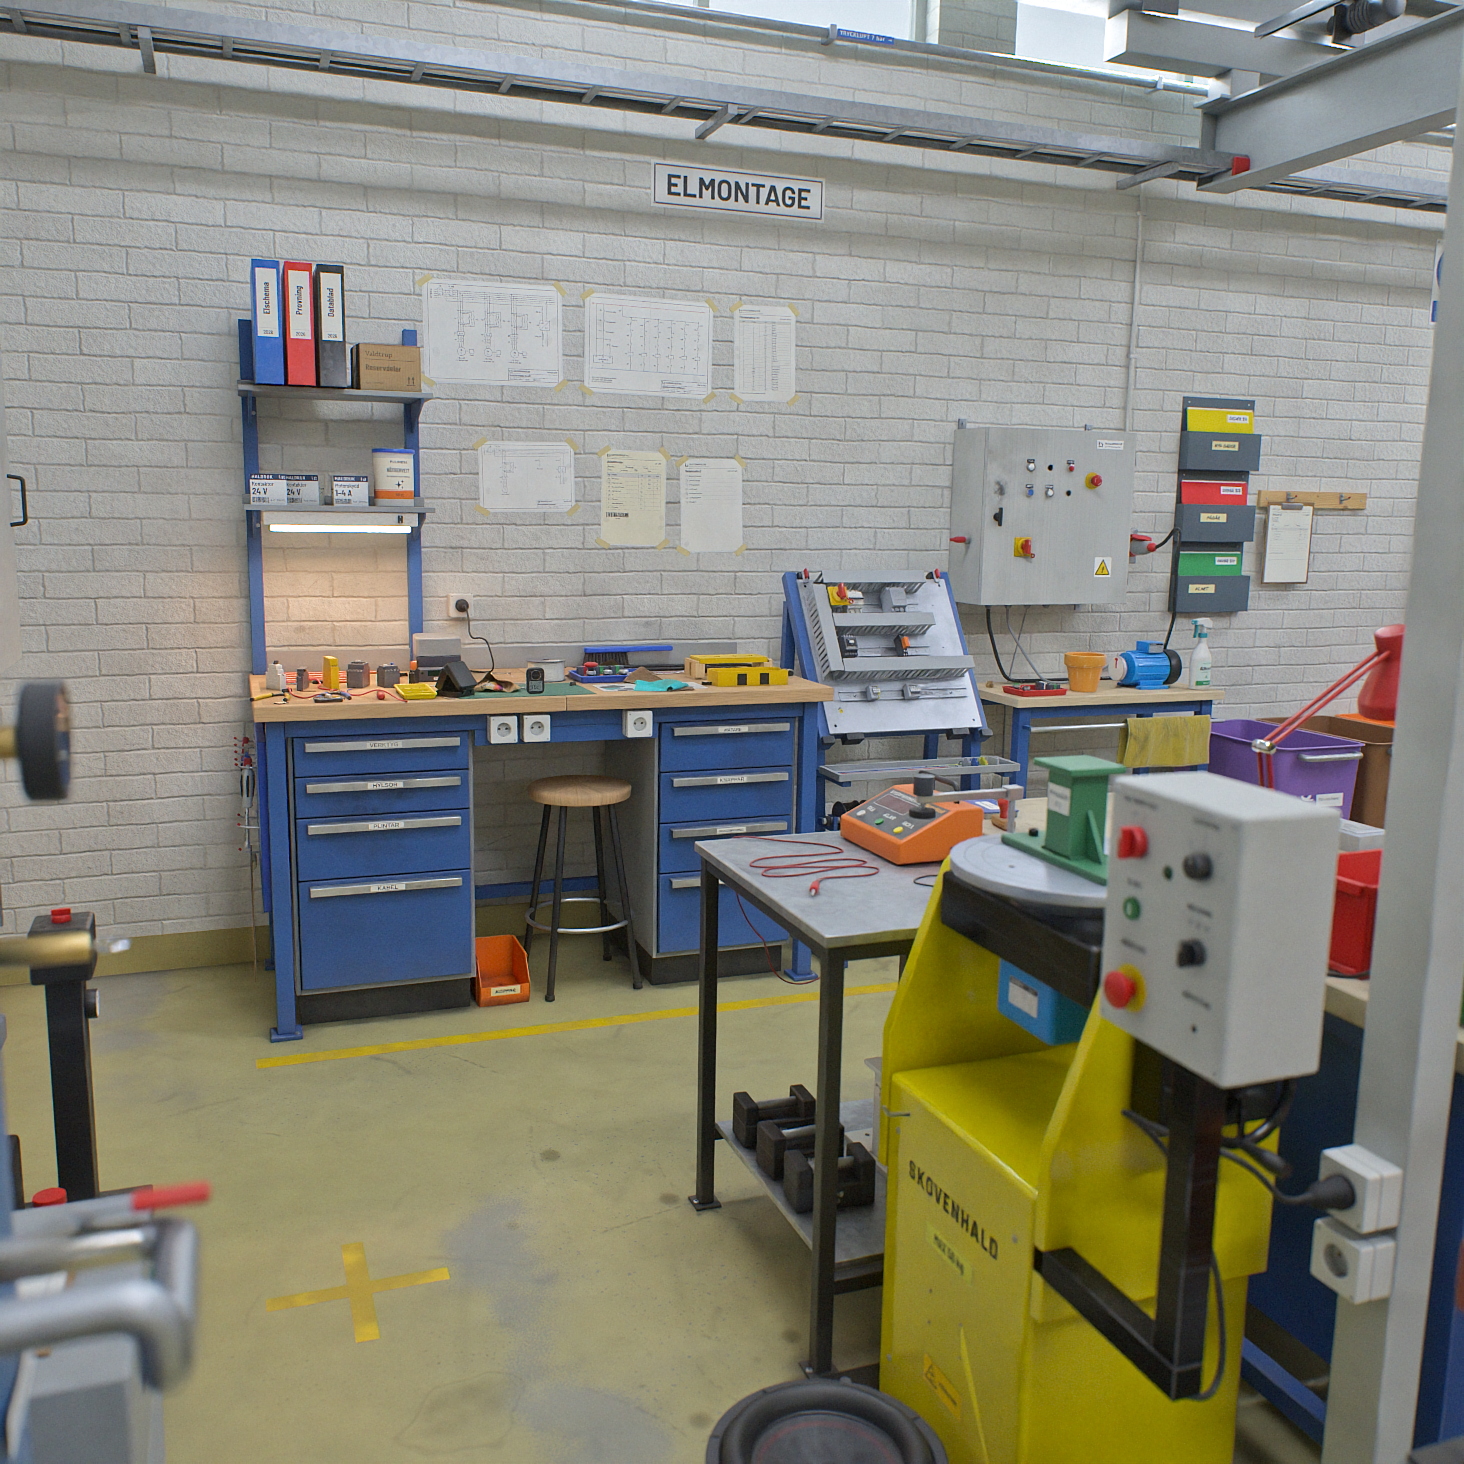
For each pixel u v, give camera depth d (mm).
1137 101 4716
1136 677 4712
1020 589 4585
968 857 1854
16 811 3812
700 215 4233
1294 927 1275
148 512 3809
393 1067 3346
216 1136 2966
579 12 4006
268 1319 2304
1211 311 4965
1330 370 5201
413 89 3878
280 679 3601
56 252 3627
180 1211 2650
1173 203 4834
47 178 3593
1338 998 1737
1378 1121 1577
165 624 3872
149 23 3355
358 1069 3331
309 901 3501
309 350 3556
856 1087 3276
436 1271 2457
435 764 3561
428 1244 2547
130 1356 1261
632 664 4333
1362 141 4071
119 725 3871
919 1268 1962
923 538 4693
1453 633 1452
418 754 3541
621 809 4149
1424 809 1497
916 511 4667
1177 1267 1411
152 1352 669
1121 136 4716
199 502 3852
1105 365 4841
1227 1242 1755
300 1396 2107
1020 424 4757
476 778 4267
